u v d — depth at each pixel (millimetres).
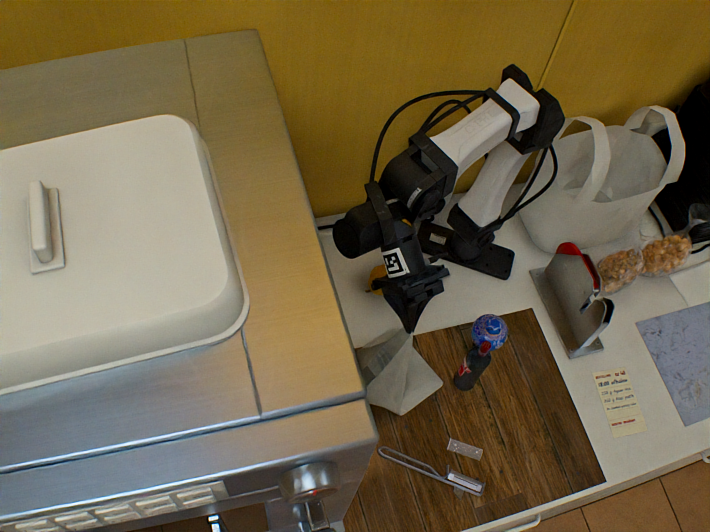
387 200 886
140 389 410
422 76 1032
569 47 1058
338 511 617
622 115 1275
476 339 1118
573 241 1257
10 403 395
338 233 882
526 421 1105
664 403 1145
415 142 863
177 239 433
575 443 1090
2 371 381
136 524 445
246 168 514
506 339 1120
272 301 453
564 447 1085
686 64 1179
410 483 1032
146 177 458
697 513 1922
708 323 1246
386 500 1014
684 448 1100
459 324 1196
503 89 891
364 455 435
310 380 425
